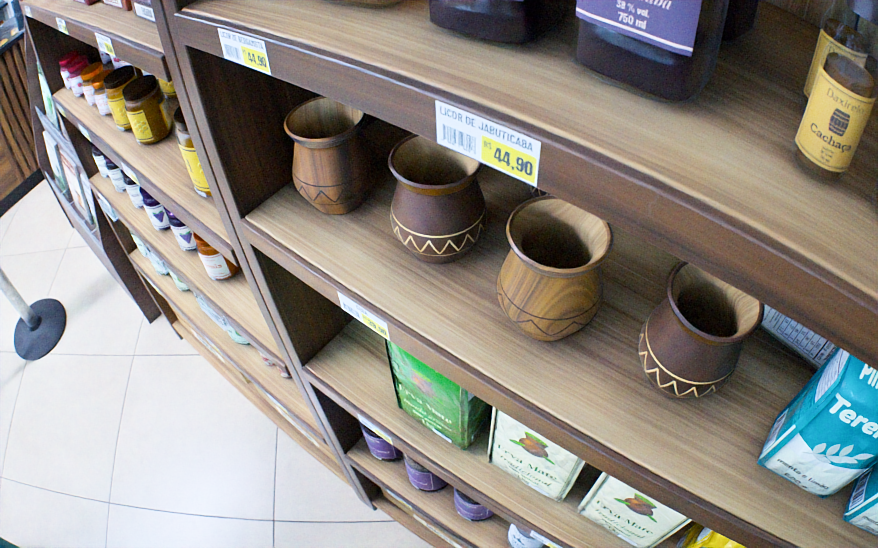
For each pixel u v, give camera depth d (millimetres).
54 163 1933
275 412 1581
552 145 260
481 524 1009
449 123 294
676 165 245
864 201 229
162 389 1733
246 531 1411
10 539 1238
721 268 236
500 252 560
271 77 546
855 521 320
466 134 291
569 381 461
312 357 857
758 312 369
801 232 215
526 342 490
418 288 533
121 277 1718
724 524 367
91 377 1750
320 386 833
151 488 1479
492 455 705
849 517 324
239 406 1700
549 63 308
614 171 246
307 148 533
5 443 1511
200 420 1659
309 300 785
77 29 627
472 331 499
